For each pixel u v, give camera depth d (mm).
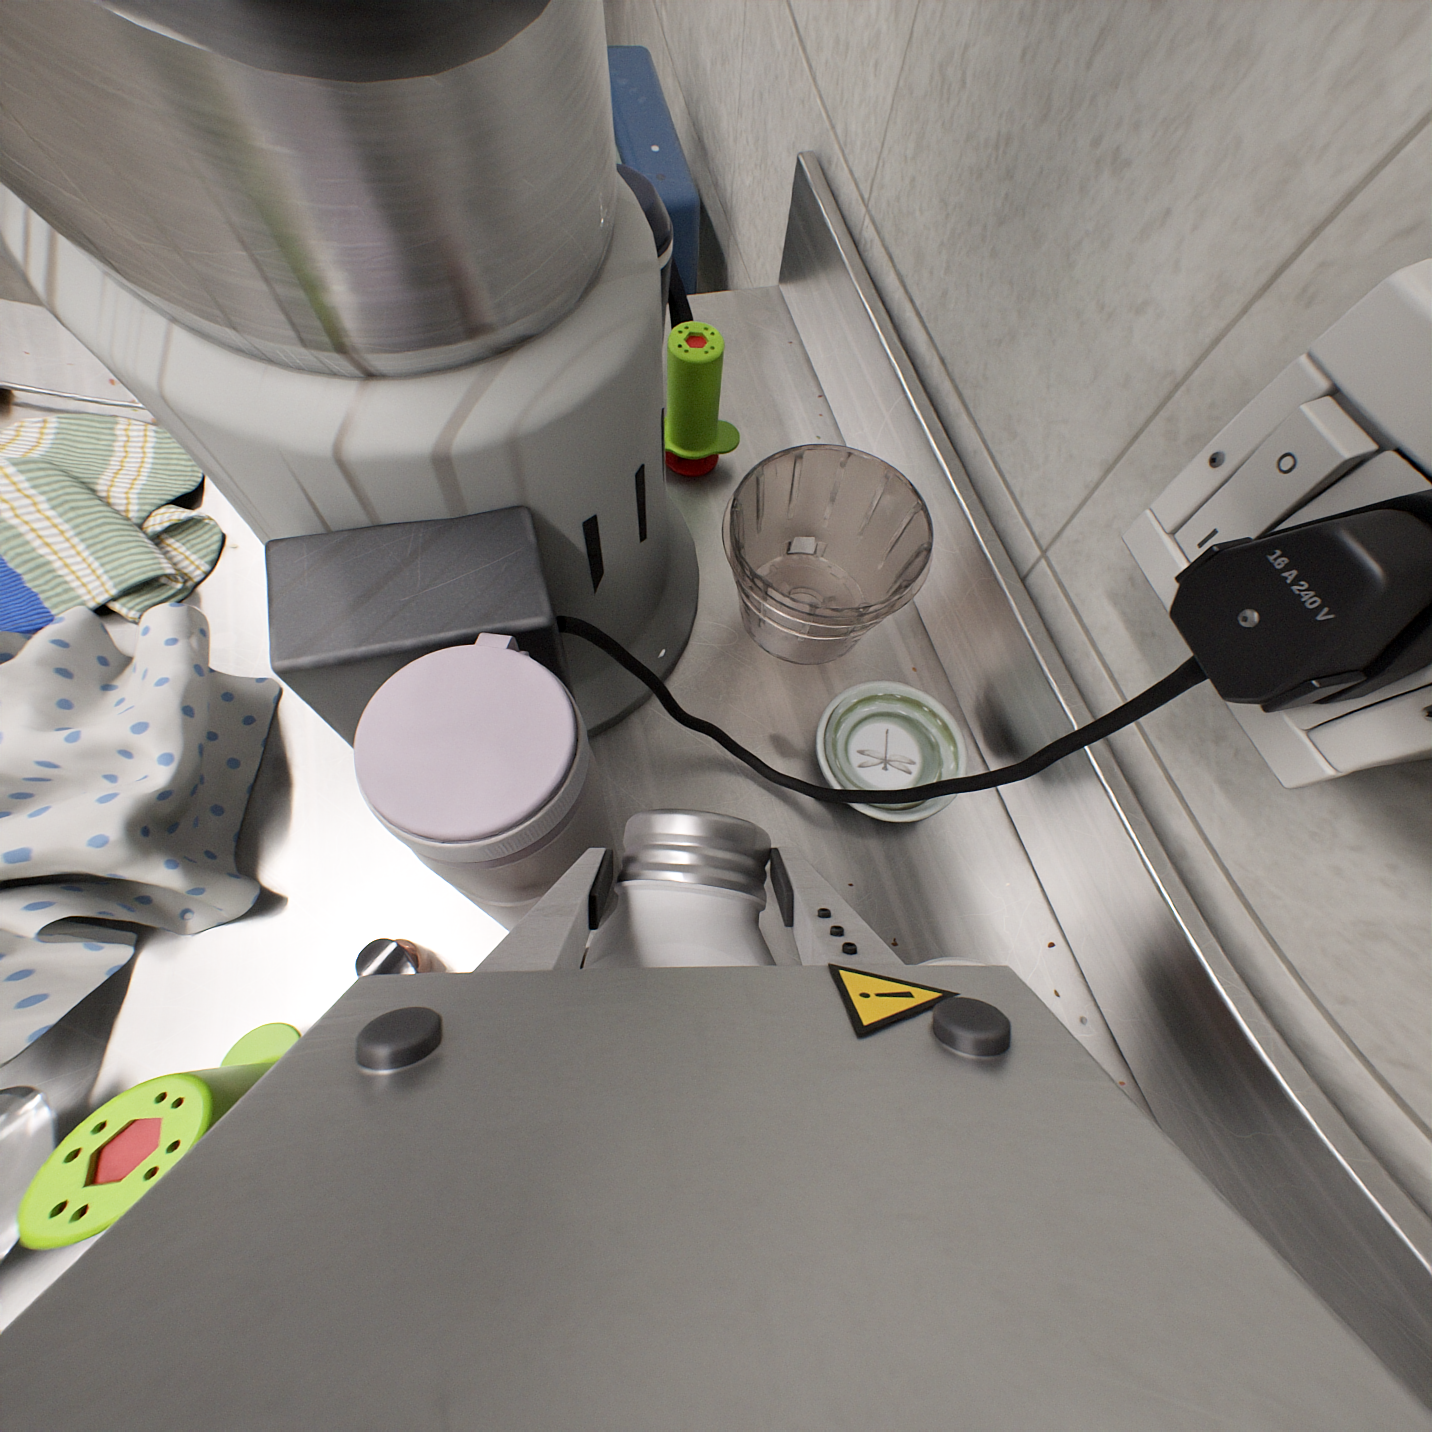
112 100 202
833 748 475
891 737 485
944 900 451
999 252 407
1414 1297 324
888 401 518
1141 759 377
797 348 646
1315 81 277
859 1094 54
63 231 249
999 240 406
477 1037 61
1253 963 345
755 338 647
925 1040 61
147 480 523
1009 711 450
